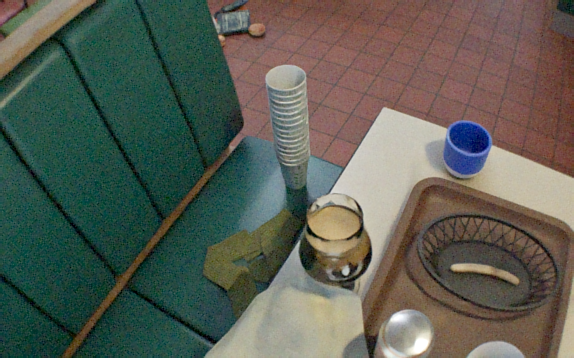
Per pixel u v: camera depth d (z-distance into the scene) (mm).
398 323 474
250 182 1152
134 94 860
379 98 1979
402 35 2281
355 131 1865
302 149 999
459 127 728
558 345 509
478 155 672
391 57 2163
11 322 712
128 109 858
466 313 586
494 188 716
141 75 860
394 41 2250
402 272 641
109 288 954
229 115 1157
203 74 1019
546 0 2508
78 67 731
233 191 1143
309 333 548
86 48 724
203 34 976
